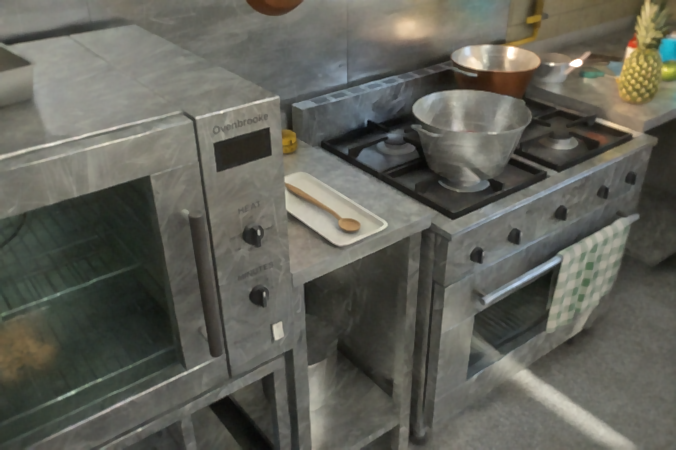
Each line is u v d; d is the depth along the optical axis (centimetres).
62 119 102.0
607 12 277.9
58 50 134.8
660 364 237.5
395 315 185.1
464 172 165.3
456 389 189.2
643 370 235.0
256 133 110.2
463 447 206.8
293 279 135.4
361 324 202.7
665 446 206.1
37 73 121.9
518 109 172.6
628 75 209.8
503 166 168.2
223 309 122.7
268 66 185.7
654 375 232.8
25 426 115.2
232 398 200.9
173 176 104.0
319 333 193.4
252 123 109.0
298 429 163.0
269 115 110.4
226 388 135.4
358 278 194.9
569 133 195.1
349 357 216.8
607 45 272.2
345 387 202.4
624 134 200.3
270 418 192.1
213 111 104.0
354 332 208.2
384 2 201.6
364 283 193.0
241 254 119.6
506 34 243.6
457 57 216.7
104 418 116.1
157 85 115.2
